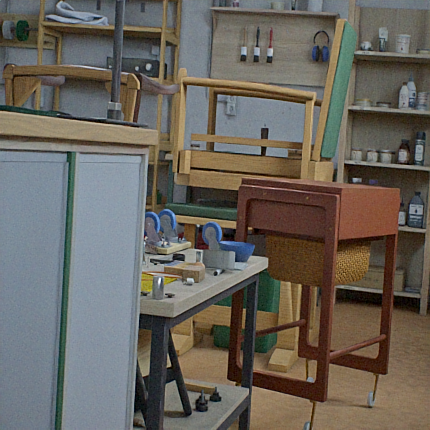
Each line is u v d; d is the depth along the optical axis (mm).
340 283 3699
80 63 7523
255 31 7133
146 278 2660
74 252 1859
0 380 1615
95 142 1925
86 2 7491
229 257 2926
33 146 1646
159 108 6956
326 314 3433
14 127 1527
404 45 6584
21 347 1685
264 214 3589
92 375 2037
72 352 1918
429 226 6533
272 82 7115
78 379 1960
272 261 3669
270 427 3606
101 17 7248
